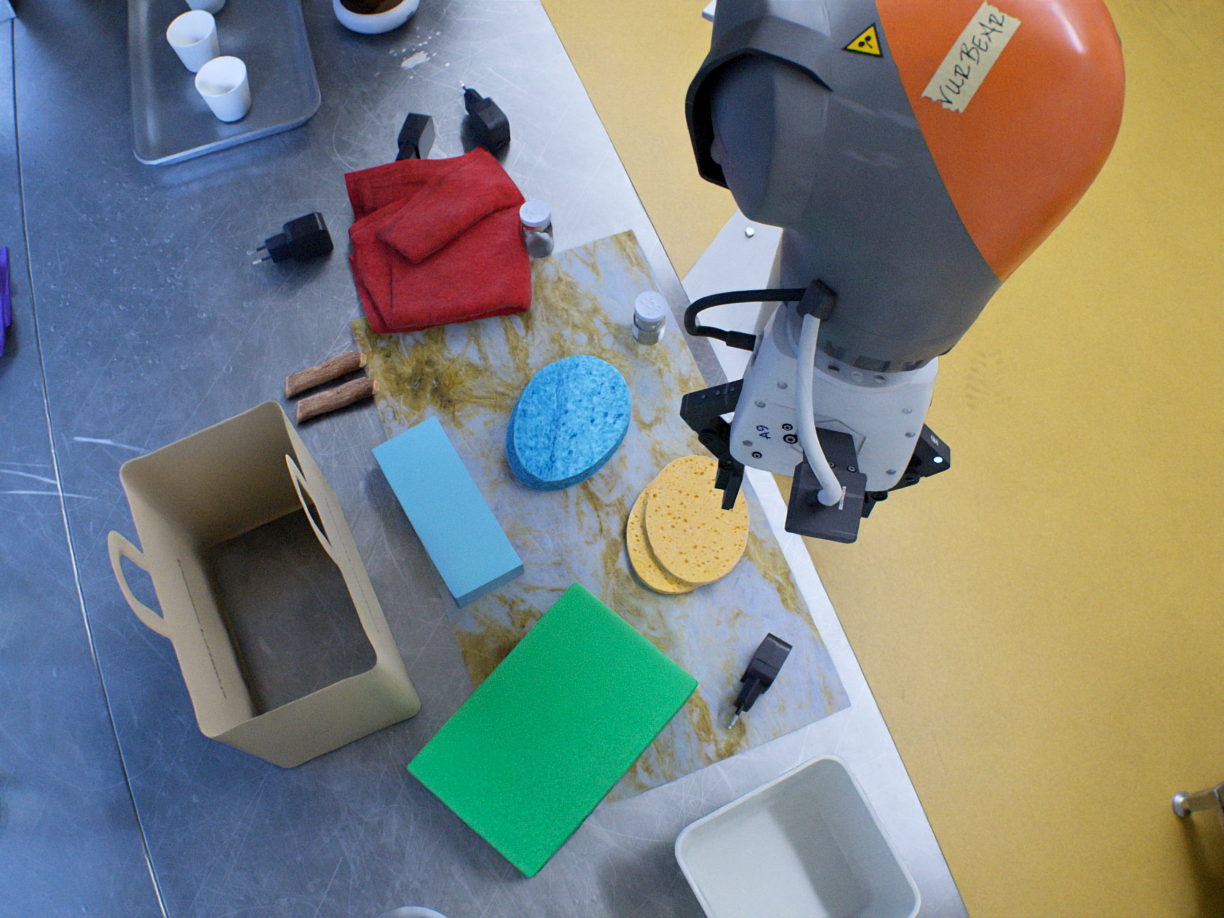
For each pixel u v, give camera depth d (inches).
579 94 42.78
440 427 35.85
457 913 30.96
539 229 38.24
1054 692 71.11
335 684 26.27
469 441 36.77
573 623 32.81
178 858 31.28
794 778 30.78
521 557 35.23
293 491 34.57
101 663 33.63
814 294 18.69
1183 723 70.07
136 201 40.69
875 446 22.95
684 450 36.75
